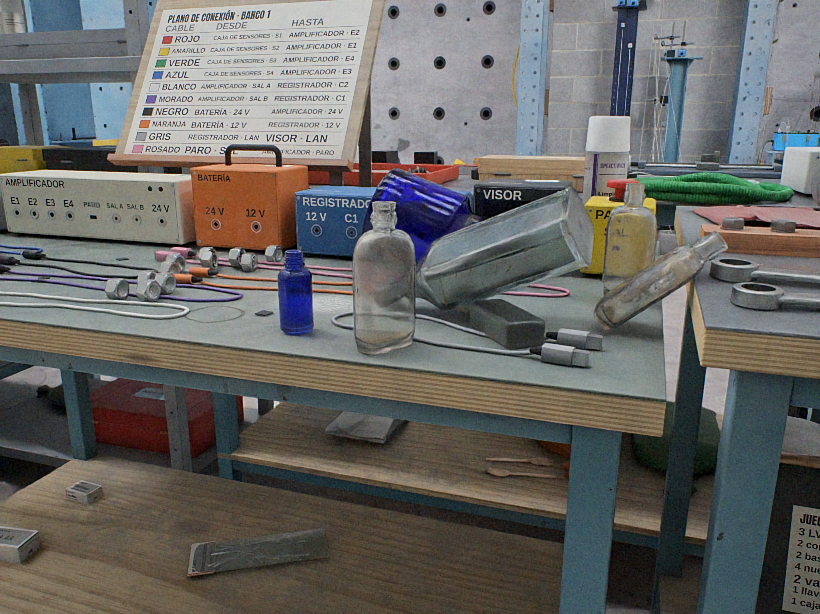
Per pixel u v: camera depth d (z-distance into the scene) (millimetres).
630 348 624
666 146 5159
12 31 1889
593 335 617
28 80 1863
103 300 770
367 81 1110
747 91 4788
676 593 1180
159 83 1235
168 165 1185
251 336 657
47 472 1998
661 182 1173
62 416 2084
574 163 1286
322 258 1009
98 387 2160
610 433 576
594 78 5458
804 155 1239
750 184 1243
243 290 827
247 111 1162
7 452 1895
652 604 1254
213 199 1038
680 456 1163
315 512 1419
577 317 718
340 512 1419
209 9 1247
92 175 1136
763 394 528
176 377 719
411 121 7292
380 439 1723
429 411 632
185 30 1250
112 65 1463
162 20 1273
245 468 1679
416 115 7258
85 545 1310
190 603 1156
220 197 1033
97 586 1197
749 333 483
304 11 1183
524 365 582
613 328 682
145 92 1239
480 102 7008
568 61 5488
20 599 1165
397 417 645
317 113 1120
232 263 935
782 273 604
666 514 1198
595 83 5466
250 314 728
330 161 1074
